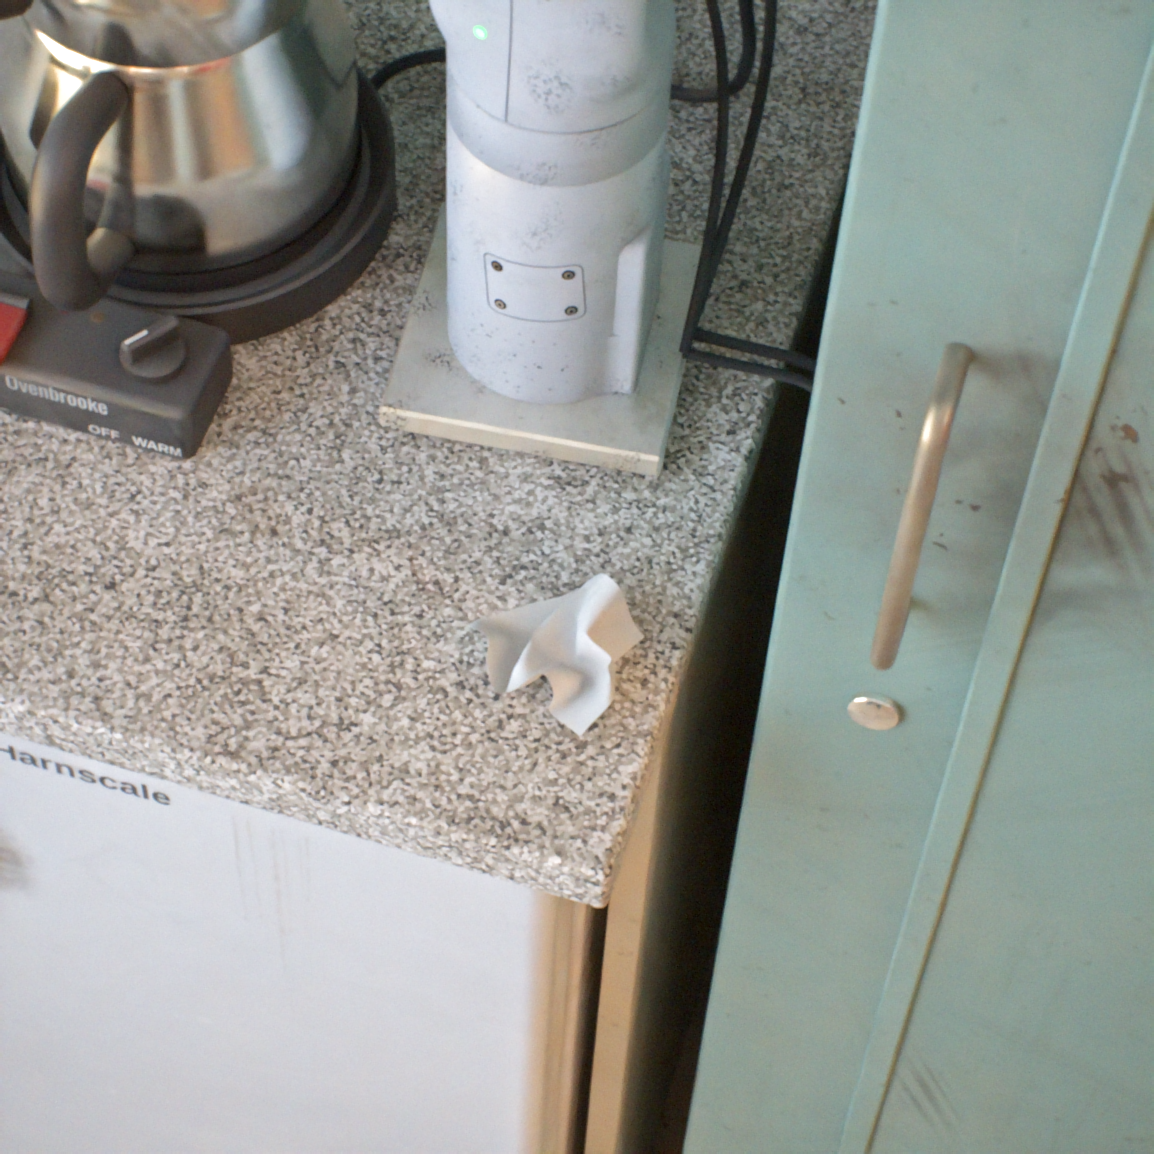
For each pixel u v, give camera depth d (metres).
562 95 1.070
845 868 1.250
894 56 0.852
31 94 1.193
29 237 1.269
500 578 1.194
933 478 0.948
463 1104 1.437
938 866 1.217
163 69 1.159
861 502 1.034
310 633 1.174
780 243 1.310
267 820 1.251
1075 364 0.933
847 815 1.213
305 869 1.278
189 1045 1.486
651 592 1.193
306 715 1.151
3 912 1.421
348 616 1.180
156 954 1.404
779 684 1.147
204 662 1.164
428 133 1.343
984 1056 1.352
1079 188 0.873
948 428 0.933
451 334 1.241
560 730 1.151
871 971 1.318
